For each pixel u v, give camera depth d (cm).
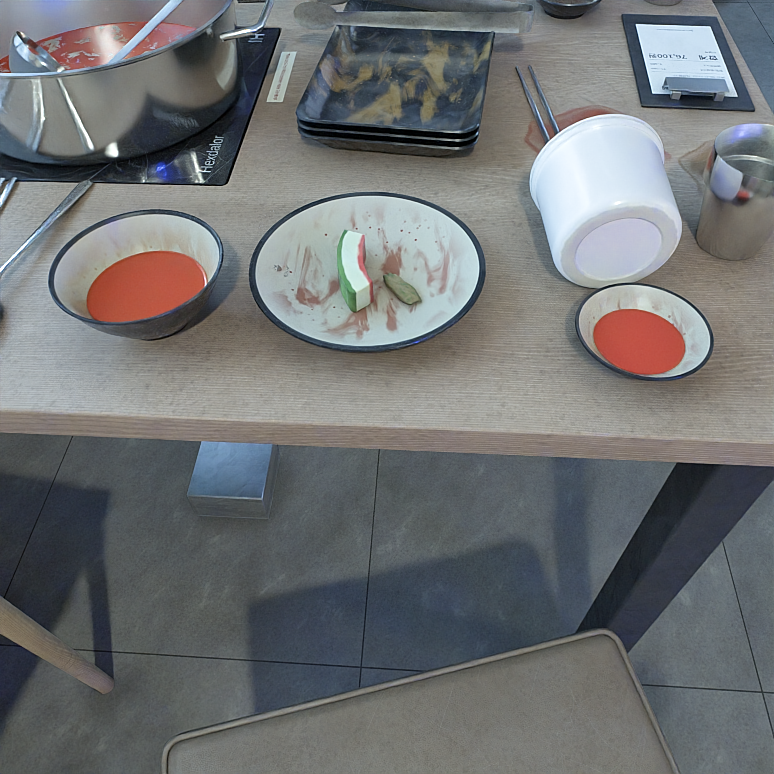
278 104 66.7
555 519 118.9
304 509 121.0
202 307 49.3
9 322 48.8
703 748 96.2
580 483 123.2
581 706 58.0
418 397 43.8
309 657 105.1
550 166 47.8
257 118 65.2
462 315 45.0
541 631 106.8
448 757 56.1
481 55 65.4
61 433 45.6
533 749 56.1
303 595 111.2
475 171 59.1
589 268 47.4
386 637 106.7
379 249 51.9
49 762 96.7
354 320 47.2
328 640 106.6
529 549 115.5
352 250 48.8
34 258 53.1
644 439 41.7
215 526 119.3
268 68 71.3
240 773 55.6
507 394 43.8
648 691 101.0
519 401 43.5
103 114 56.7
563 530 117.5
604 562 113.7
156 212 48.4
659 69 68.9
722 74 68.0
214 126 64.5
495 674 60.1
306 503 121.8
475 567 113.6
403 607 109.7
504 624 107.6
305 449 129.0
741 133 49.3
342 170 59.6
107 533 118.9
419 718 58.0
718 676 102.2
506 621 107.9
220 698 101.6
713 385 44.0
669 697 100.5
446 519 119.3
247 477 116.9
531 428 42.1
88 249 47.5
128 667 104.7
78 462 128.1
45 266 52.5
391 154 61.0
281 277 49.2
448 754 56.2
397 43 69.4
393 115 60.8
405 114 60.9
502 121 64.0
